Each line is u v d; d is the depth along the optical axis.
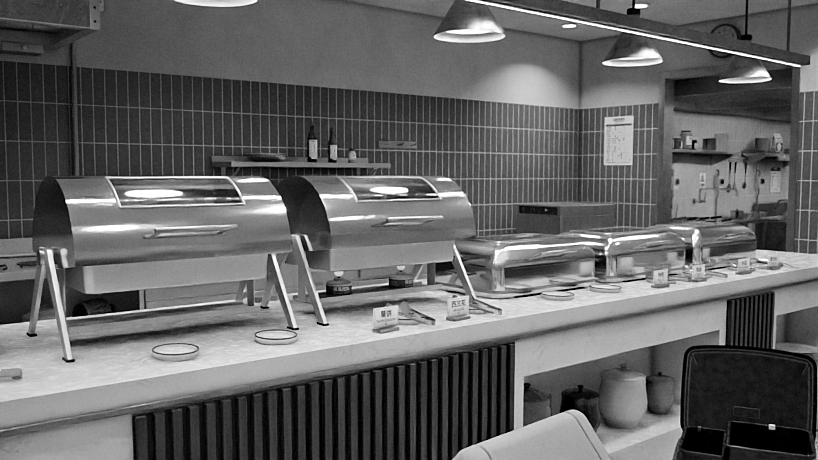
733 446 2.071
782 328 4.268
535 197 6.701
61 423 1.570
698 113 8.254
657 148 6.392
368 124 5.537
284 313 2.247
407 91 5.742
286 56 5.087
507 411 2.409
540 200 6.744
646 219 6.507
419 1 5.362
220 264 2.103
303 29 5.154
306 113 5.209
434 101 5.913
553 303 2.676
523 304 2.654
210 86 4.767
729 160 8.715
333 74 5.325
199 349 1.963
